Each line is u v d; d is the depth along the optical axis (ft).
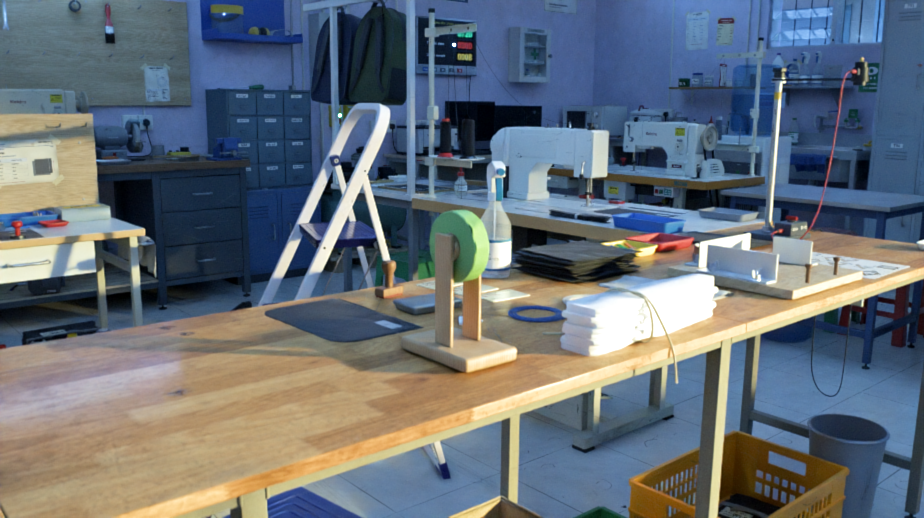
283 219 16.896
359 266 18.591
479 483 8.005
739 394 10.518
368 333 4.234
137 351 3.903
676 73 22.132
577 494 7.790
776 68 7.173
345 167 18.106
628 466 8.402
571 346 3.963
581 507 7.537
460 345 3.802
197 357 3.821
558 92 23.485
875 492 7.834
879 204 11.207
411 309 4.603
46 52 14.590
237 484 2.583
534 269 5.721
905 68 16.261
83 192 9.431
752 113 13.793
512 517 5.822
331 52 11.622
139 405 3.207
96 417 3.079
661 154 22.825
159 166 14.083
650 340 4.072
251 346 4.002
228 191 15.049
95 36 15.089
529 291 5.227
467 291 3.886
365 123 19.391
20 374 3.553
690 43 21.683
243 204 15.282
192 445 2.839
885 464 8.453
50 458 2.718
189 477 2.595
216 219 14.979
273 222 16.757
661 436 9.170
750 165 13.952
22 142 8.926
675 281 4.466
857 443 6.925
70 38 14.814
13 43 14.221
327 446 2.844
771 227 7.450
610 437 8.967
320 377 3.560
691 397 10.403
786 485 7.984
